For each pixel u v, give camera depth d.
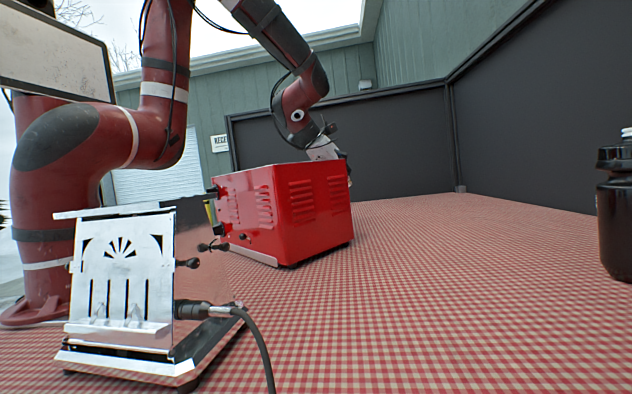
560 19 0.665
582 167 0.652
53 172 0.425
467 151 1.241
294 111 0.750
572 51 0.643
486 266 0.432
